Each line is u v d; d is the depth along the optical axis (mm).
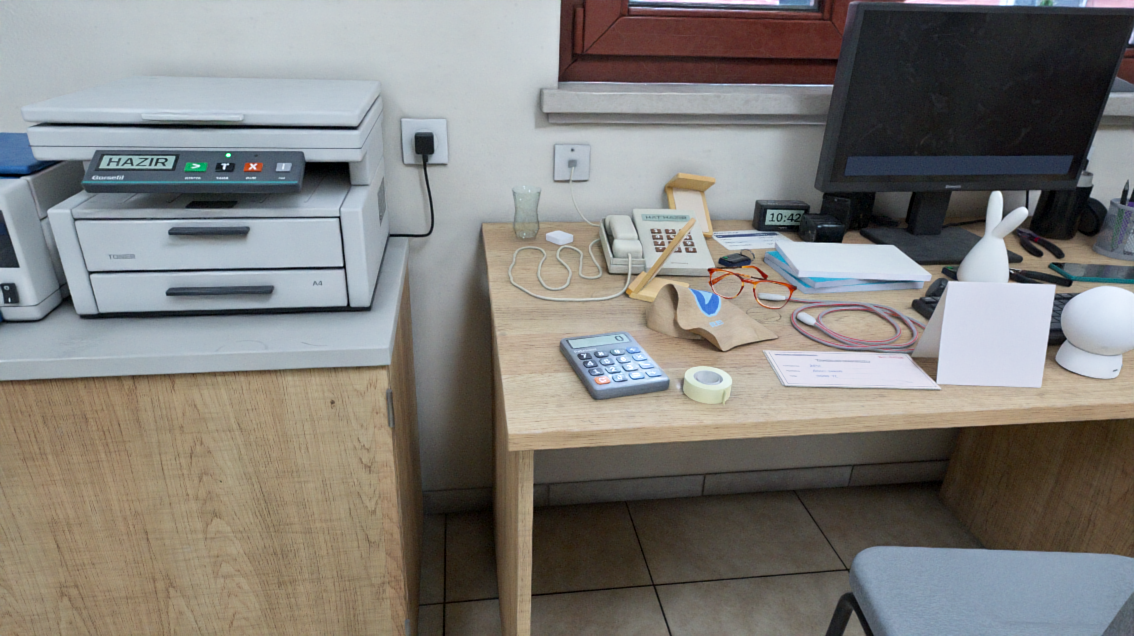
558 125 1358
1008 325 858
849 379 868
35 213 980
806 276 1128
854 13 1149
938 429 1819
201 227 953
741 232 1400
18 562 1036
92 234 941
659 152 1408
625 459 1723
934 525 1730
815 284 1111
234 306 1009
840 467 1820
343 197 1025
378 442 1034
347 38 1244
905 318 1025
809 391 845
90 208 936
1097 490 1370
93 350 924
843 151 1238
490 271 1169
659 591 1510
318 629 1171
